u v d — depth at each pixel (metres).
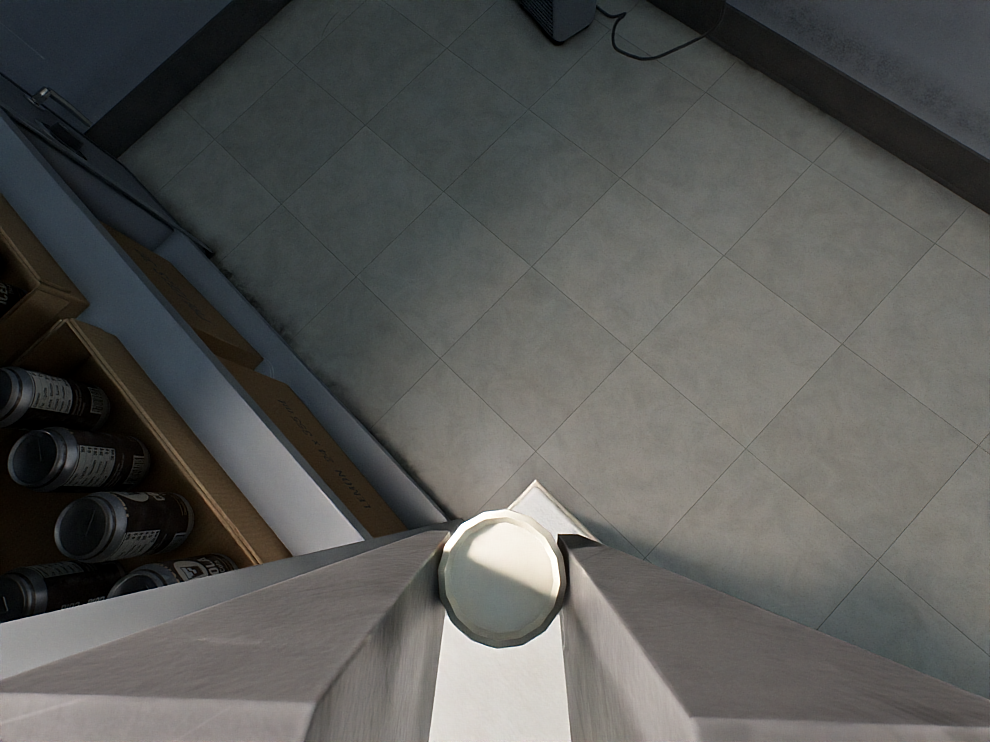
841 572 0.999
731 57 1.282
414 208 1.302
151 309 0.680
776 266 1.150
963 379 1.048
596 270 1.202
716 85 1.270
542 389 1.156
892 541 1.000
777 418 1.078
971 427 1.026
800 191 1.181
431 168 1.322
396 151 1.347
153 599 0.268
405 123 1.363
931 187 1.144
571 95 1.317
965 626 0.953
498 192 1.282
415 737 0.078
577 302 1.191
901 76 1.045
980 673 0.935
